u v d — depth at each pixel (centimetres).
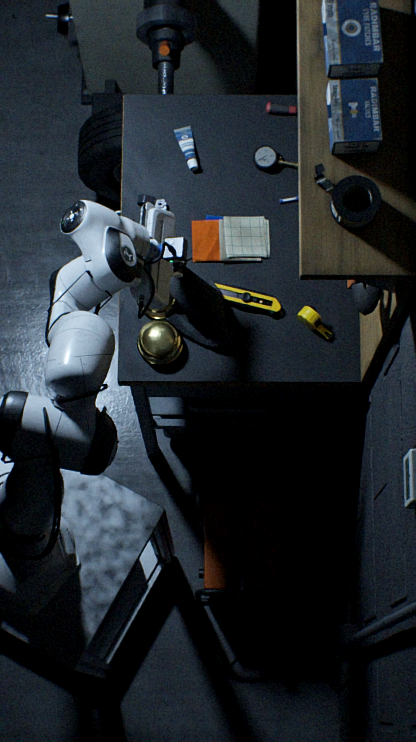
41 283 392.0
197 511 372.9
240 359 293.2
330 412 321.7
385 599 266.0
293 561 372.6
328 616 369.0
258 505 347.9
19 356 386.8
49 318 247.5
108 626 353.7
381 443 273.6
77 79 407.5
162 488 377.6
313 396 307.1
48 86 406.9
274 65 408.5
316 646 367.1
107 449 226.7
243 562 337.3
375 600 283.6
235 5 351.7
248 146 305.1
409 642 233.3
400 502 244.5
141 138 305.6
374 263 220.7
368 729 294.4
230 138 305.6
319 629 368.2
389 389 260.4
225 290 295.3
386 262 220.7
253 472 378.6
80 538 288.1
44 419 224.1
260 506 347.8
